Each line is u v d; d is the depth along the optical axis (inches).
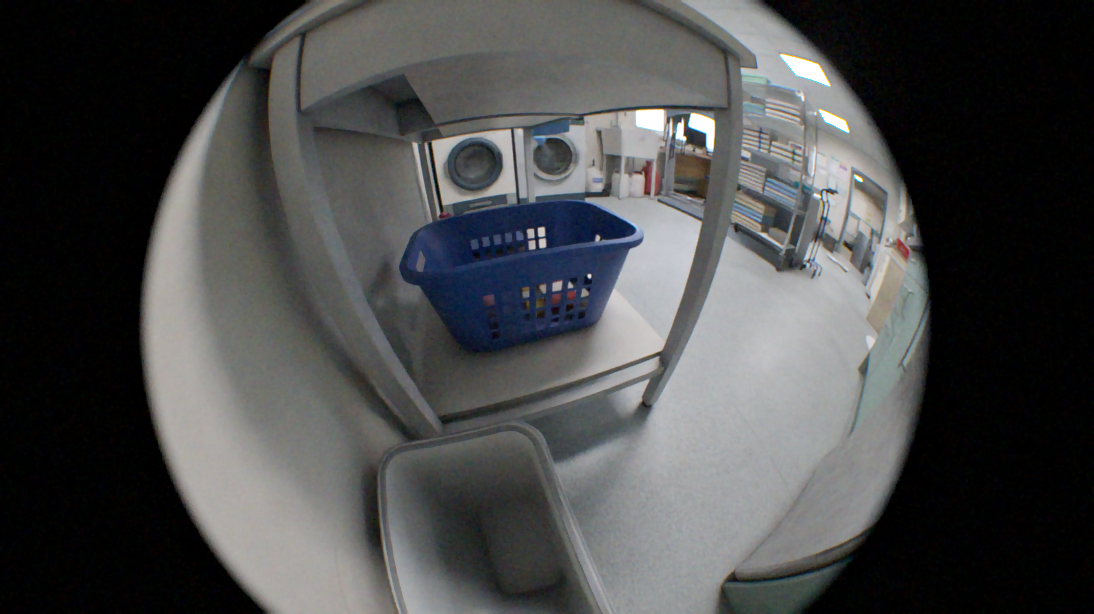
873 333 24.37
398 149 27.65
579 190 88.41
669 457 21.43
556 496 8.24
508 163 74.94
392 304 21.16
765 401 23.58
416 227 37.41
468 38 4.09
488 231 26.84
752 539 11.17
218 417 2.13
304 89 2.79
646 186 110.79
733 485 16.96
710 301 41.20
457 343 24.08
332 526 5.06
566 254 16.33
